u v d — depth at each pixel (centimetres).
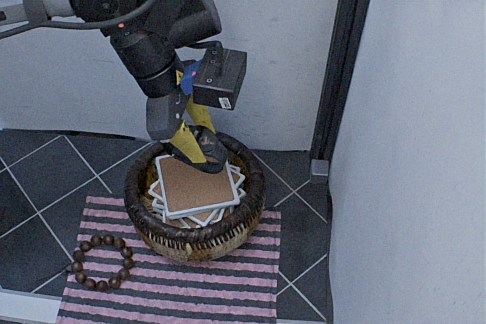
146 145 97.9
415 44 44.5
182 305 80.7
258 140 96.0
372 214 59.2
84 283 80.8
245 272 83.9
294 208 90.9
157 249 81.5
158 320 79.3
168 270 83.9
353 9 68.7
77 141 98.2
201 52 81.3
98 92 90.6
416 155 44.0
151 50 60.8
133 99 90.7
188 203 79.1
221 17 75.9
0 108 95.2
